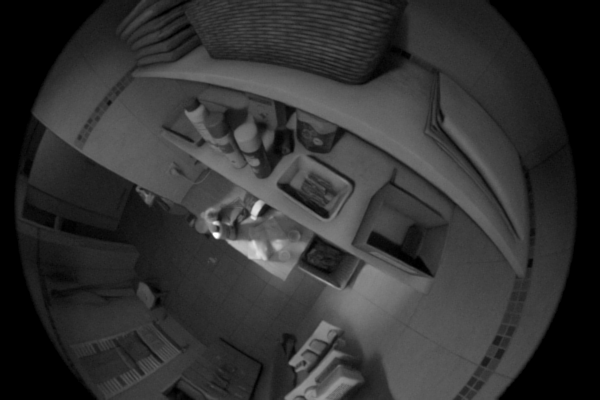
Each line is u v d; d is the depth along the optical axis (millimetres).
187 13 98
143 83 366
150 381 445
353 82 166
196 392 551
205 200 980
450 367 134
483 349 90
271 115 480
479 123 149
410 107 166
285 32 126
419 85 184
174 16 127
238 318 1546
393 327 442
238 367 1095
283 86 173
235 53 183
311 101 167
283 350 1044
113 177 1575
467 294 242
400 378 232
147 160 604
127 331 712
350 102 164
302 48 143
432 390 117
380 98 168
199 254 1749
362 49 115
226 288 1644
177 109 578
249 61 198
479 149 116
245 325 1523
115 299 924
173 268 1694
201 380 689
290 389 558
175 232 1822
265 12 101
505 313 93
